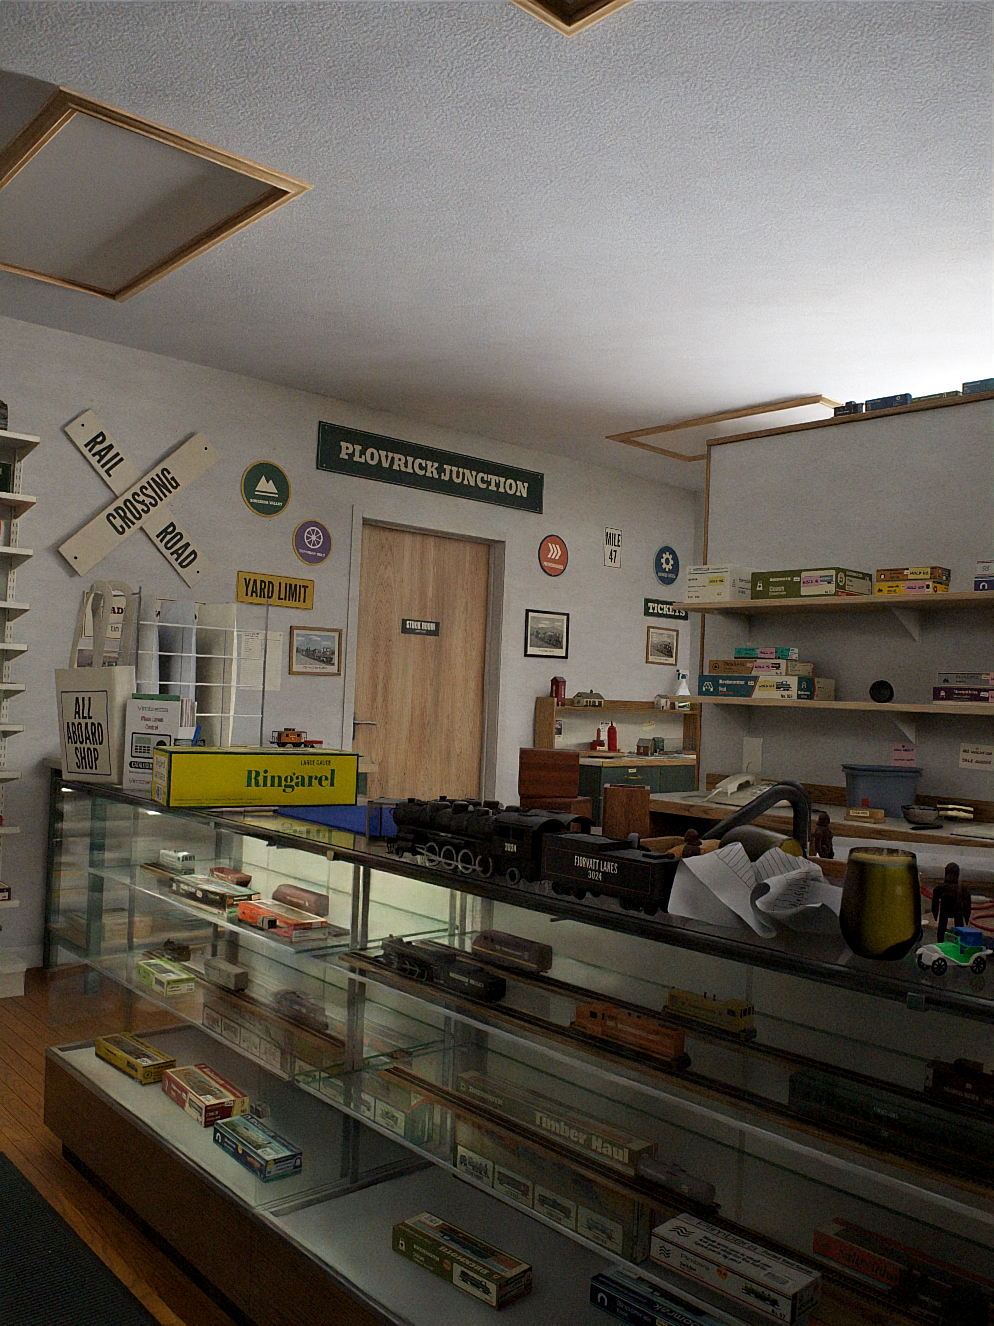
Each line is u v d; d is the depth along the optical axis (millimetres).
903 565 3168
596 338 4220
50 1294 1990
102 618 2486
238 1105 2233
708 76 2383
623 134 2657
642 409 5237
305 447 5158
